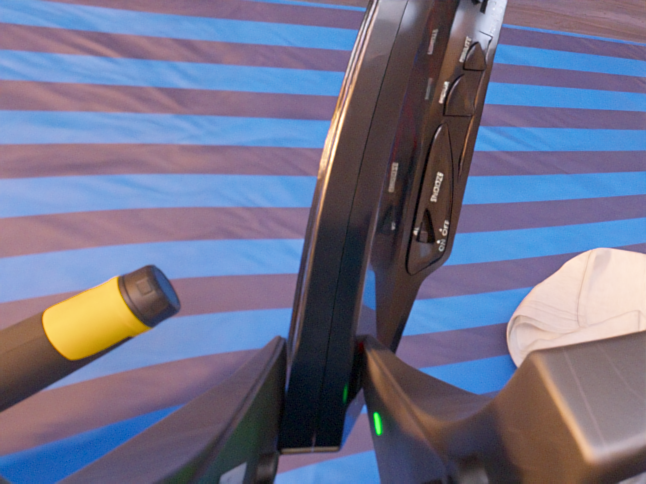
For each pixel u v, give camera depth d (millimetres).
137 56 373
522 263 488
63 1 364
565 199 560
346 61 505
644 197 621
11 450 233
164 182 336
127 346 274
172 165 346
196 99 386
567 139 610
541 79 643
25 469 232
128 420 257
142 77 367
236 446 51
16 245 274
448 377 385
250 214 366
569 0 657
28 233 279
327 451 82
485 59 192
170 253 314
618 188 608
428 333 399
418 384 72
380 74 104
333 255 91
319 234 90
